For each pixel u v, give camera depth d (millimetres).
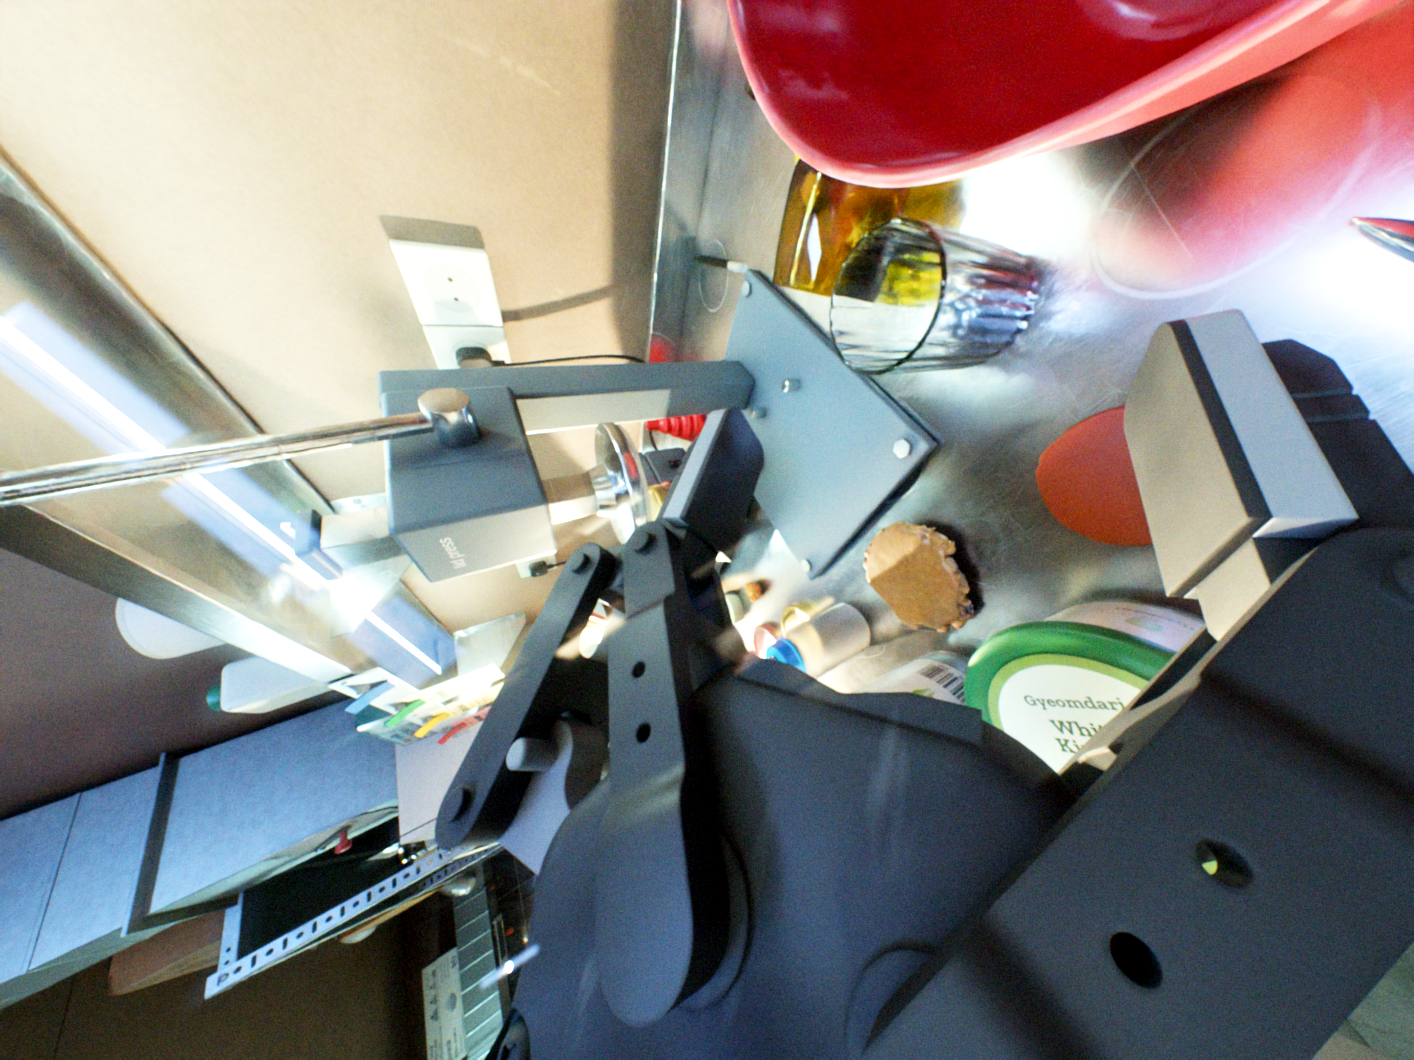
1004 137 141
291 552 465
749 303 392
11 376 247
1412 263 120
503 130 350
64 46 237
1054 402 206
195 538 348
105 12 235
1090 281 183
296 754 853
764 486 451
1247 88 137
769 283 376
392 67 297
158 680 646
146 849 713
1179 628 164
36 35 231
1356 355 132
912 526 282
